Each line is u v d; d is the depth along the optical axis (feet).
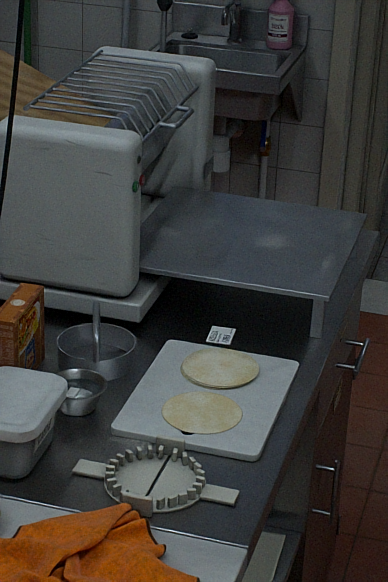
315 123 13.203
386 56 13.572
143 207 8.316
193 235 7.661
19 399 5.909
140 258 7.345
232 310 7.427
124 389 6.593
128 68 7.797
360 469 11.220
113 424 6.219
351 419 11.946
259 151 13.501
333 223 7.901
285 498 7.752
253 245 7.564
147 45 13.366
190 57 8.117
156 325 7.228
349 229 7.827
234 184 13.735
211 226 7.791
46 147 6.836
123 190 6.820
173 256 7.386
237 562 5.379
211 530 5.566
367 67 13.183
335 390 8.124
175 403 6.399
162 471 5.928
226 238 7.640
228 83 12.016
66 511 5.651
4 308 6.412
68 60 13.685
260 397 6.495
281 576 7.442
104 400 6.490
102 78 8.196
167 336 7.117
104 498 5.746
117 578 5.232
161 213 7.942
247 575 7.375
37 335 6.664
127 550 5.322
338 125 13.095
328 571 9.402
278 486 6.005
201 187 8.337
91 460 6.009
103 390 6.308
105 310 7.151
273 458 6.080
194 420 6.265
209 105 8.126
